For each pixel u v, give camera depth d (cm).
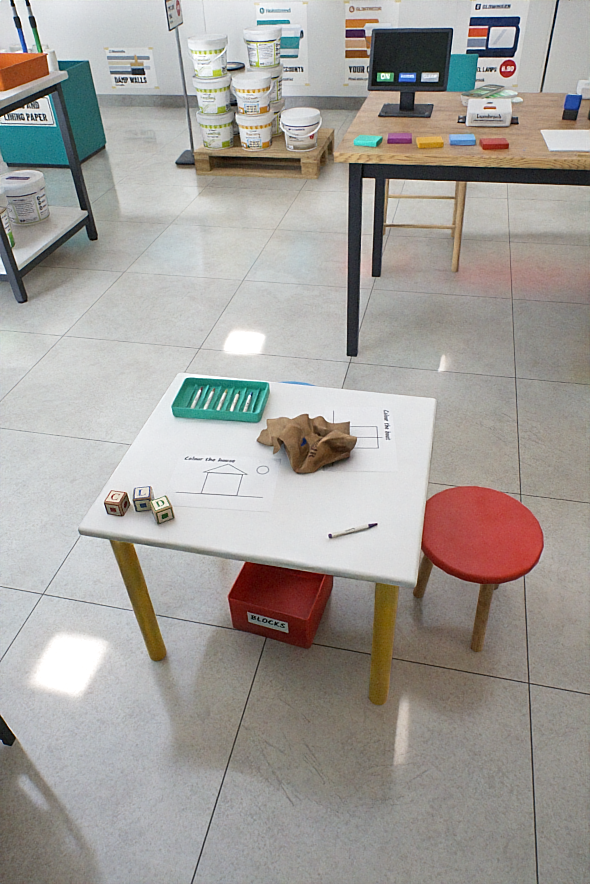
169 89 549.8
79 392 234.9
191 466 129.4
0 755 134.8
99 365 248.2
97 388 236.4
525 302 272.0
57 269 316.2
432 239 325.0
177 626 157.1
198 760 132.3
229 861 118.2
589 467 193.8
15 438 215.9
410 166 197.7
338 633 153.7
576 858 116.3
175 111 547.6
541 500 184.2
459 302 274.4
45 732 138.2
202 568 170.4
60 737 137.2
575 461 196.0
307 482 124.6
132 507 121.4
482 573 129.6
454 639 151.2
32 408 228.5
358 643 151.5
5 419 224.2
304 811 124.1
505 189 374.4
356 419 138.8
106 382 239.1
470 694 140.7
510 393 223.7
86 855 119.9
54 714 141.2
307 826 122.1
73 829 123.4
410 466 126.9
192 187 399.4
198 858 118.8
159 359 249.7
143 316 276.4
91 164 443.8
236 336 260.5
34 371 246.9
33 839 122.3
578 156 183.0
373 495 121.2
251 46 393.8
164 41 526.7
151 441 136.1
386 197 317.2
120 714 140.6
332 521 116.6
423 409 140.7
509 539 136.1
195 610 160.4
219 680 145.7
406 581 106.2
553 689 140.8
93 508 121.6
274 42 391.1
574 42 466.7
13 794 128.7
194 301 284.9
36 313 282.5
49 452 209.6
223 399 144.7
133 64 543.6
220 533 115.5
